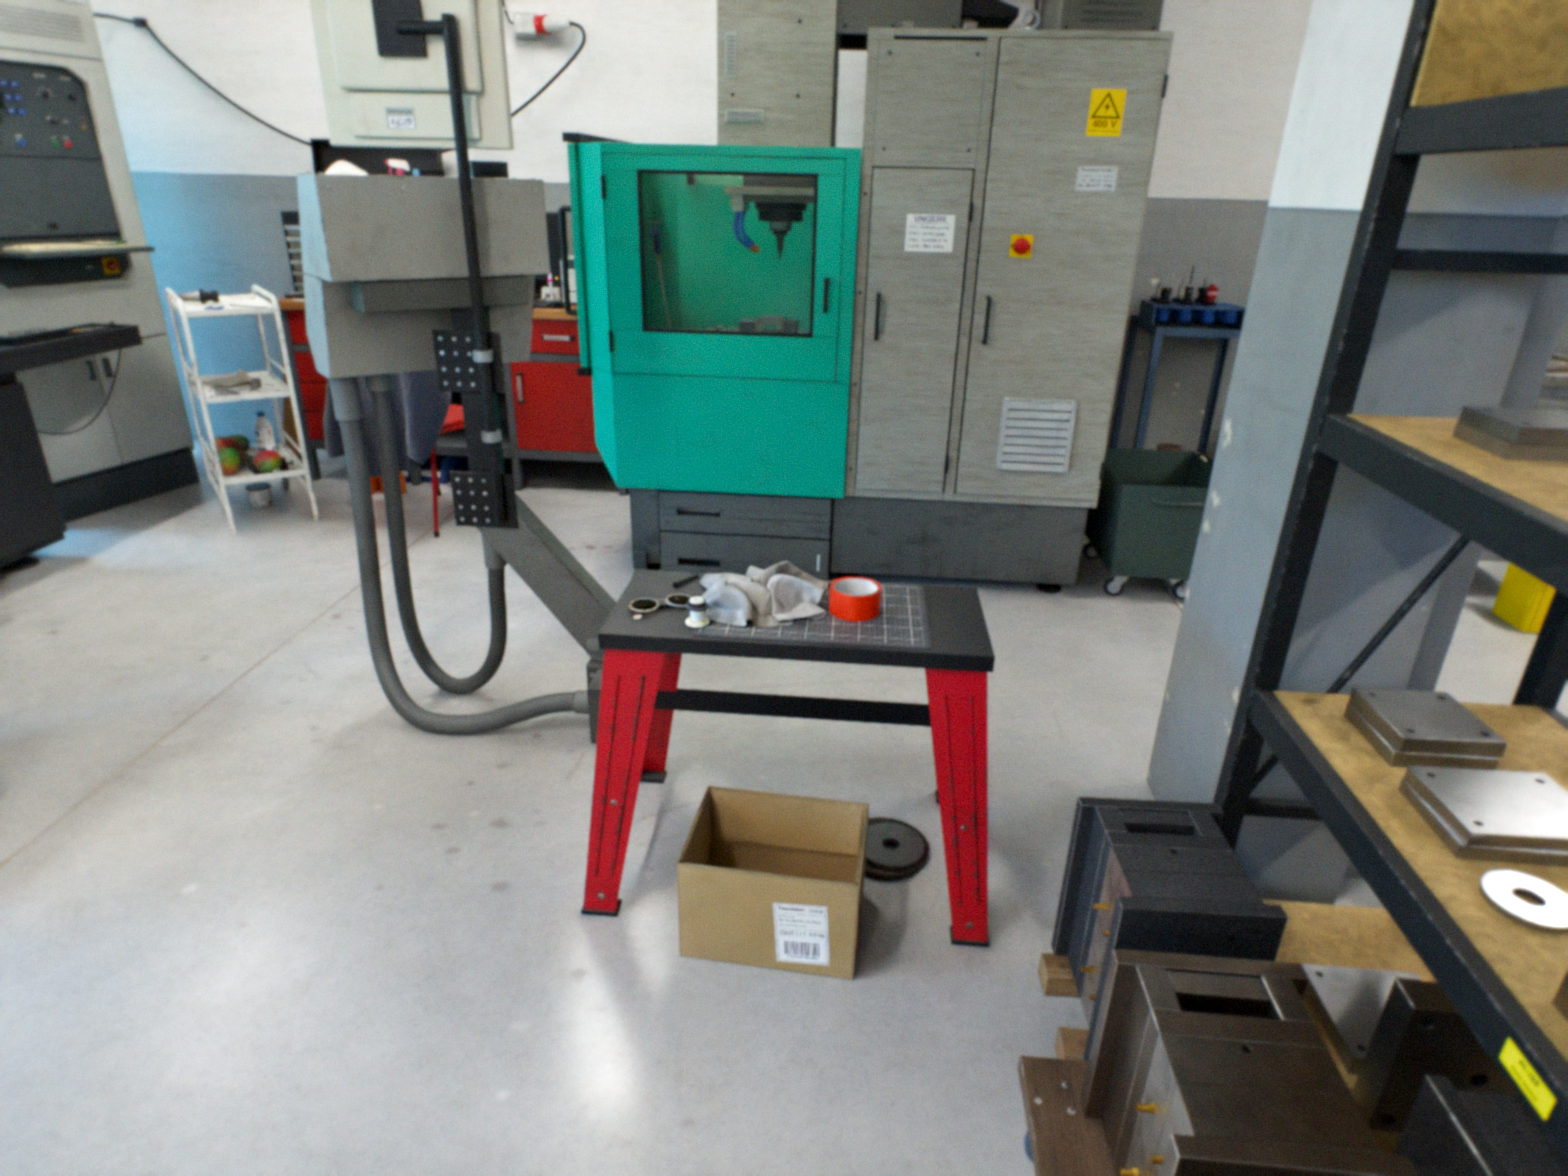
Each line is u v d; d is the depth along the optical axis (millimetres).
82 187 3785
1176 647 2211
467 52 2036
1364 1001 1574
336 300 2162
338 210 2012
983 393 3139
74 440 3886
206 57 4396
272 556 3640
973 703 1737
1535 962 1084
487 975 1755
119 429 4056
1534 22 1239
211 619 3117
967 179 2885
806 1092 1544
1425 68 1270
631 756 1815
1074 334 3039
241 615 3151
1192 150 4196
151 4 4327
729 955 1787
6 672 2760
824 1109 1516
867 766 2415
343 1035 1625
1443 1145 1161
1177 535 3304
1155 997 1178
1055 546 3370
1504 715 1604
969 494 3300
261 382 3963
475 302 2217
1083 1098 1352
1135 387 4627
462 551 3734
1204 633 2043
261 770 2338
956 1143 1468
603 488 4538
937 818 2223
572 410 4293
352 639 3007
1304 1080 1073
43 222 3670
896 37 2799
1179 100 4124
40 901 1905
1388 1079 1355
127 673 2771
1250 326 1890
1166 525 3291
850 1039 1642
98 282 3880
